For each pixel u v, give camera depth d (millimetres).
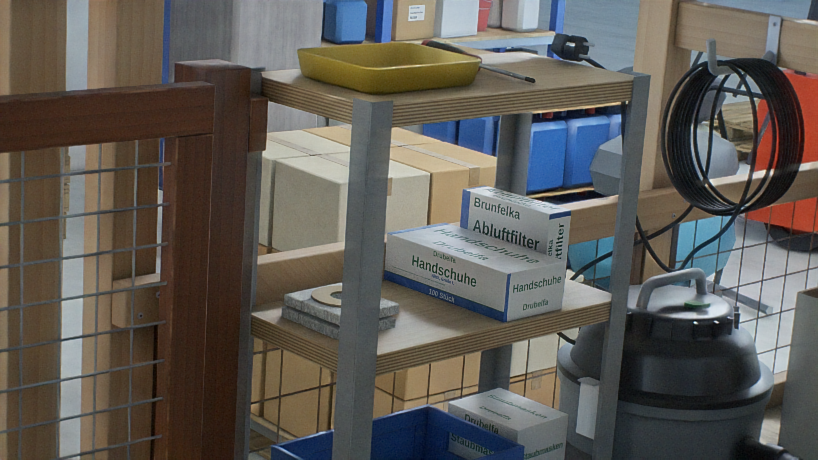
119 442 2300
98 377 2284
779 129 2662
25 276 2170
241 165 2178
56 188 2172
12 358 2185
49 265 2191
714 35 2842
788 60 2742
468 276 2367
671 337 2595
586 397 2608
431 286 2423
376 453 2521
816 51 2702
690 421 2570
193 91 2057
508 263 2360
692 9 2868
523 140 2595
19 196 2137
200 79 2118
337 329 2210
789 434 2695
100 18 2174
